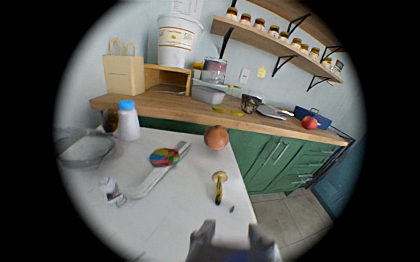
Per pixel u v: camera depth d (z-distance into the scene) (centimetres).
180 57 47.2
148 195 16.0
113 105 32.4
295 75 81.7
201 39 65.3
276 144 49.4
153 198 15.8
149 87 58.4
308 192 113.1
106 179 10.2
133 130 25.3
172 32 39.6
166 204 15.6
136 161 21.4
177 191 18.1
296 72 80.2
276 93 90.6
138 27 47.4
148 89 55.5
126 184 16.4
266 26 61.1
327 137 51.9
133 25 42.9
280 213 87.2
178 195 17.5
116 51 38.5
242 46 69.1
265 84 85.7
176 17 36.1
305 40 65.1
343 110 106.0
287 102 96.1
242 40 63.5
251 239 7.1
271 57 73.6
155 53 67.3
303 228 73.2
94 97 33.3
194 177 21.7
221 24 47.3
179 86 79.9
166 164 20.7
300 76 82.1
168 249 10.3
